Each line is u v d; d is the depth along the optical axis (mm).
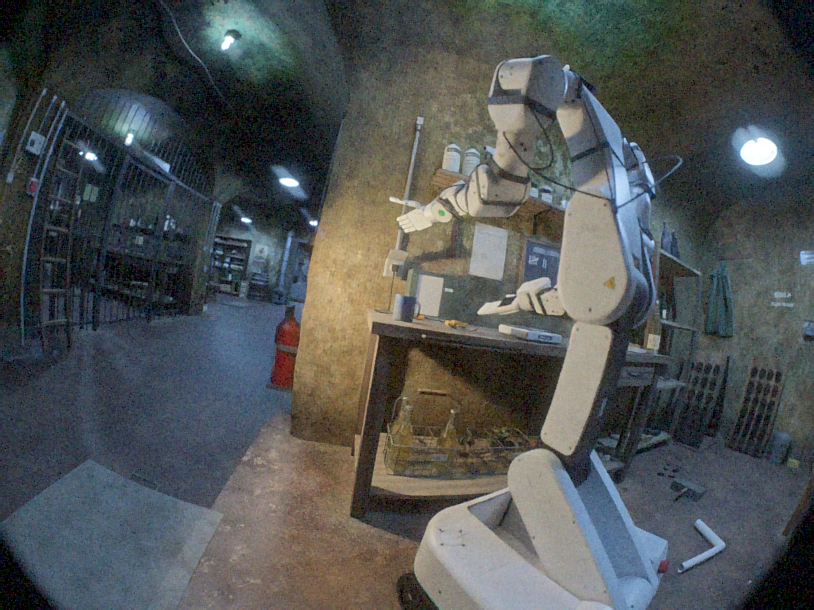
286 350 1548
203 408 1513
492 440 1305
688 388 1593
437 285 1320
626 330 437
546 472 431
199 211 4038
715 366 1378
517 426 1573
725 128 852
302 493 954
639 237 483
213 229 4413
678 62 714
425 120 1490
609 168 447
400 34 1179
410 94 1445
